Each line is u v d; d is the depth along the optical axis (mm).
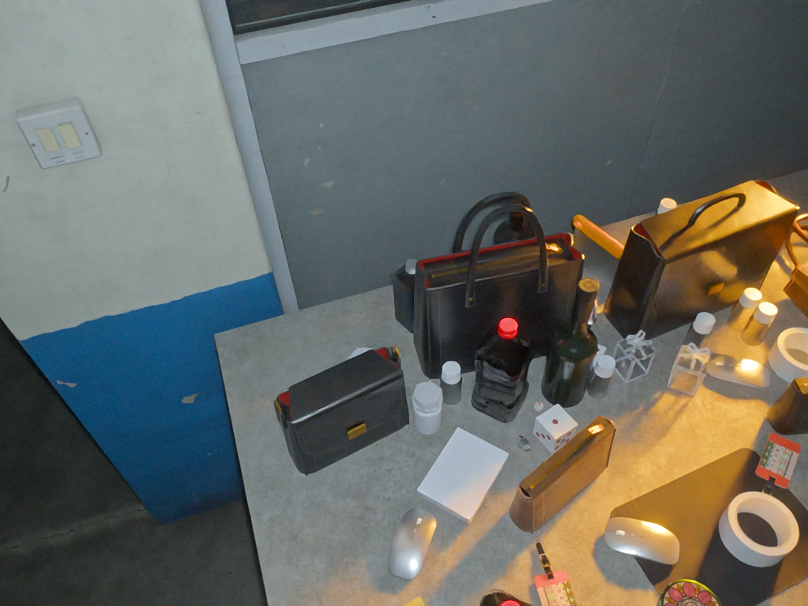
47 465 2100
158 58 1002
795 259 1436
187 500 1909
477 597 1033
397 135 1504
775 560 1026
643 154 1814
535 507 1029
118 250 1223
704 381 1271
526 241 1196
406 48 1358
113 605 1819
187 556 1898
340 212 1610
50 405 2245
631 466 1164
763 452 1157
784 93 1824
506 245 1192
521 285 1164
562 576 1042
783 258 1469
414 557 1054
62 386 1425
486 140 1599
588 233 1391
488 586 1043
